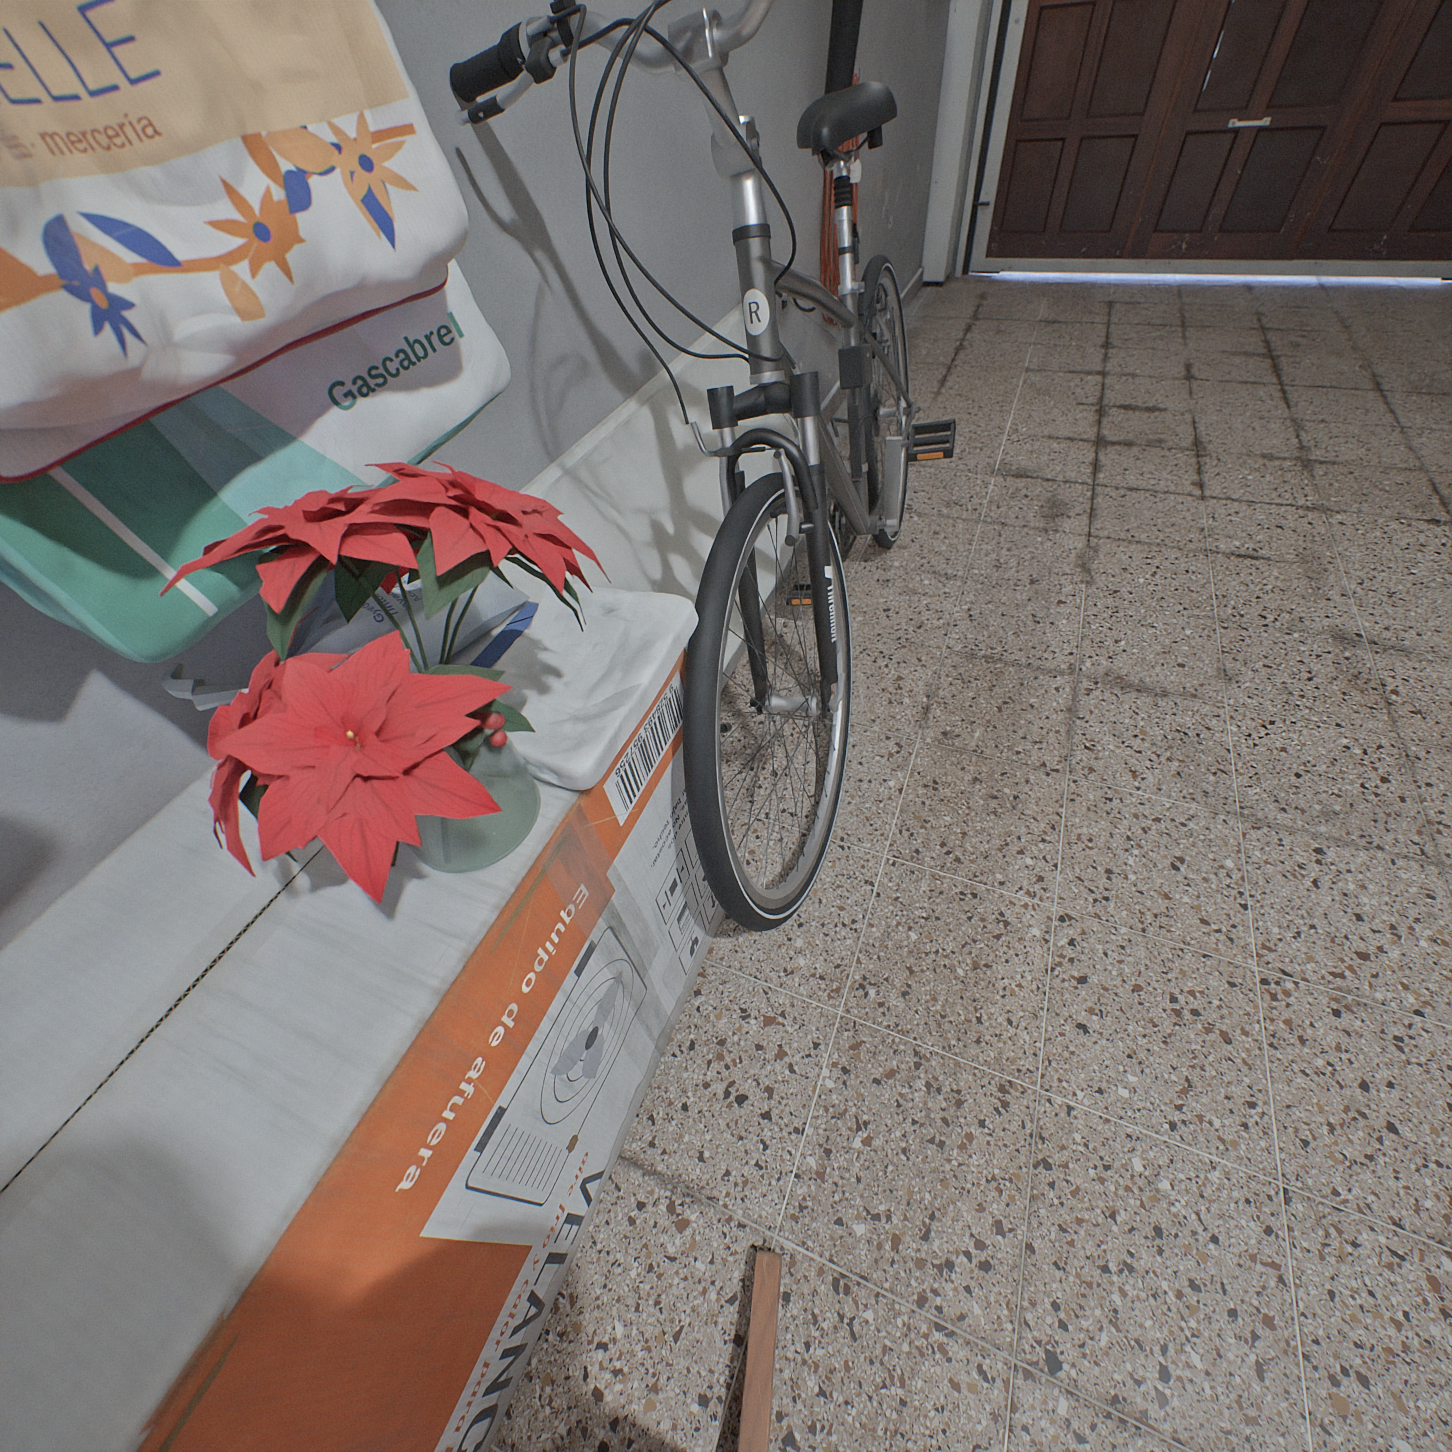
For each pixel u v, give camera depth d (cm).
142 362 30.3
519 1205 64.5
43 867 56.0
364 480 48.3
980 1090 92.6
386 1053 43.4
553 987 60.6
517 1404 75.1
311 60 33.2
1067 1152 86.9
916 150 274.2
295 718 35.4
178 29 29.0
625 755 63.7
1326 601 155.3
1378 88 256.3
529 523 41.6
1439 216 274.8
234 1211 38.2
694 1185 87.8
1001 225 331.7
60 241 27.3
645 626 66.7
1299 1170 83.6
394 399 48.3
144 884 54.3
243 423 41.4
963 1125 89.9
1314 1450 68.0
